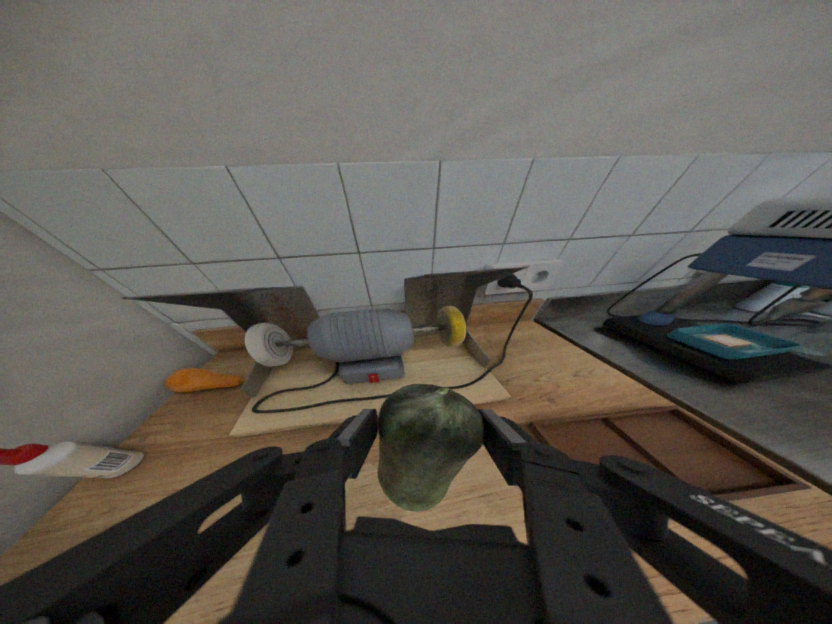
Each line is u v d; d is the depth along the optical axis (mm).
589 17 213
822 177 384
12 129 218
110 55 193
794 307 319
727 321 532
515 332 534
